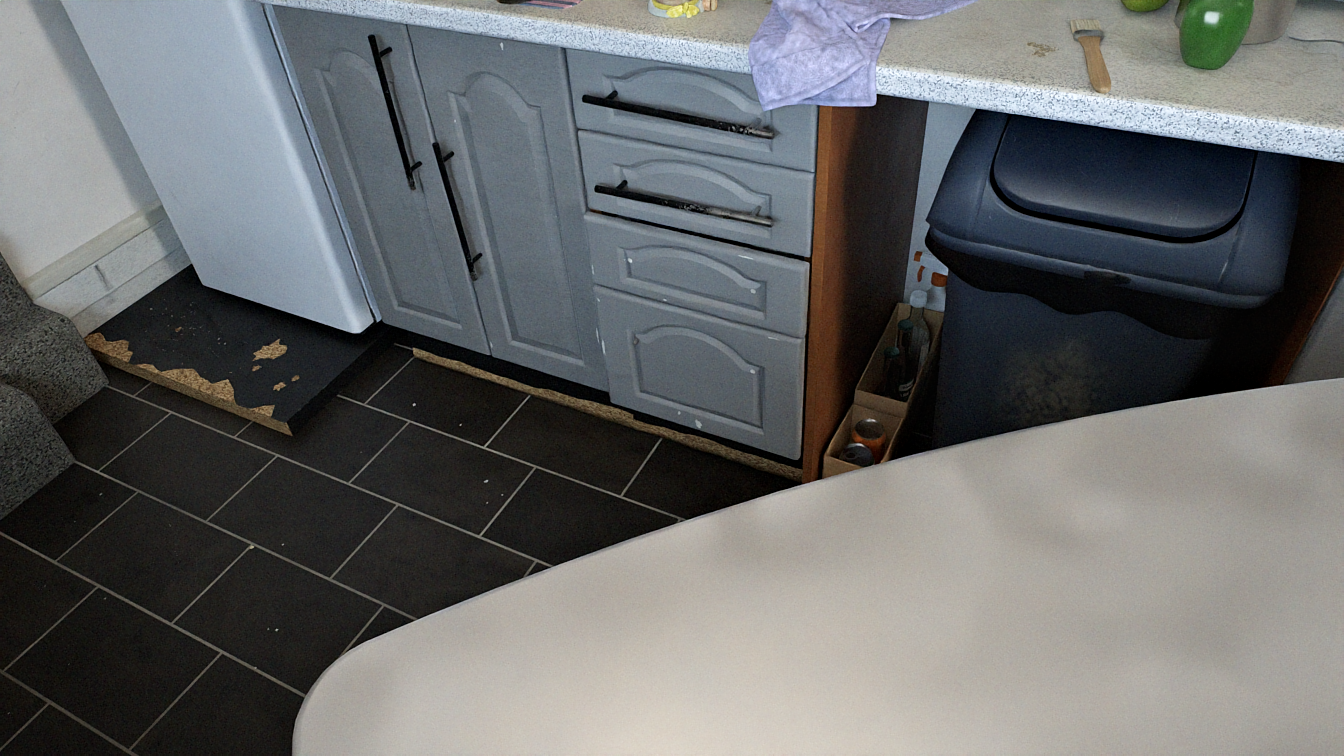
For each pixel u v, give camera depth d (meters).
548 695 0.460
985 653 0.461
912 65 1.110
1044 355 1.358
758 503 0.542
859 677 0.456
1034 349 1.359
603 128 1.420
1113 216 1.151
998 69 1.086
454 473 1.915
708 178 1.389
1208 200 1.109
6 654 1.660
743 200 1.384
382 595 1.699
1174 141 1.156
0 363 1.982
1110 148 1.167
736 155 1.337
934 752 0.425
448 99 1.534
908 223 1.891
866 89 1.134
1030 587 0.487
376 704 0.463
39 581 1.779
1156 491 0.529
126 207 2.318
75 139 2.162
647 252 1.526
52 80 2.082
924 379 1.875
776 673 0.461
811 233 1.368
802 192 1.324
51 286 2.169
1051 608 0.477
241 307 2.330
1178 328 1.203
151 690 1.585
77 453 2.039
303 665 1.601
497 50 1.421
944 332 1.446
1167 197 1.126
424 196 1.730
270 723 1.523
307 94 1.692
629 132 1.402
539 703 0.457
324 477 1.932
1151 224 1.135
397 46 1.513
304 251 2.051
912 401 1.792
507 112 1.493
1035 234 1.205
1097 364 1.326
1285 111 0.966
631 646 0.478
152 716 1.548
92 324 2.309
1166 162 1.139
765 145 1.310
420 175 1.687
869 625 0.477
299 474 1.943
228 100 1.836
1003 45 1.134
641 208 1.489
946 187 1.251
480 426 2.014
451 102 1.538
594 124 1.423
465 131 1.570
